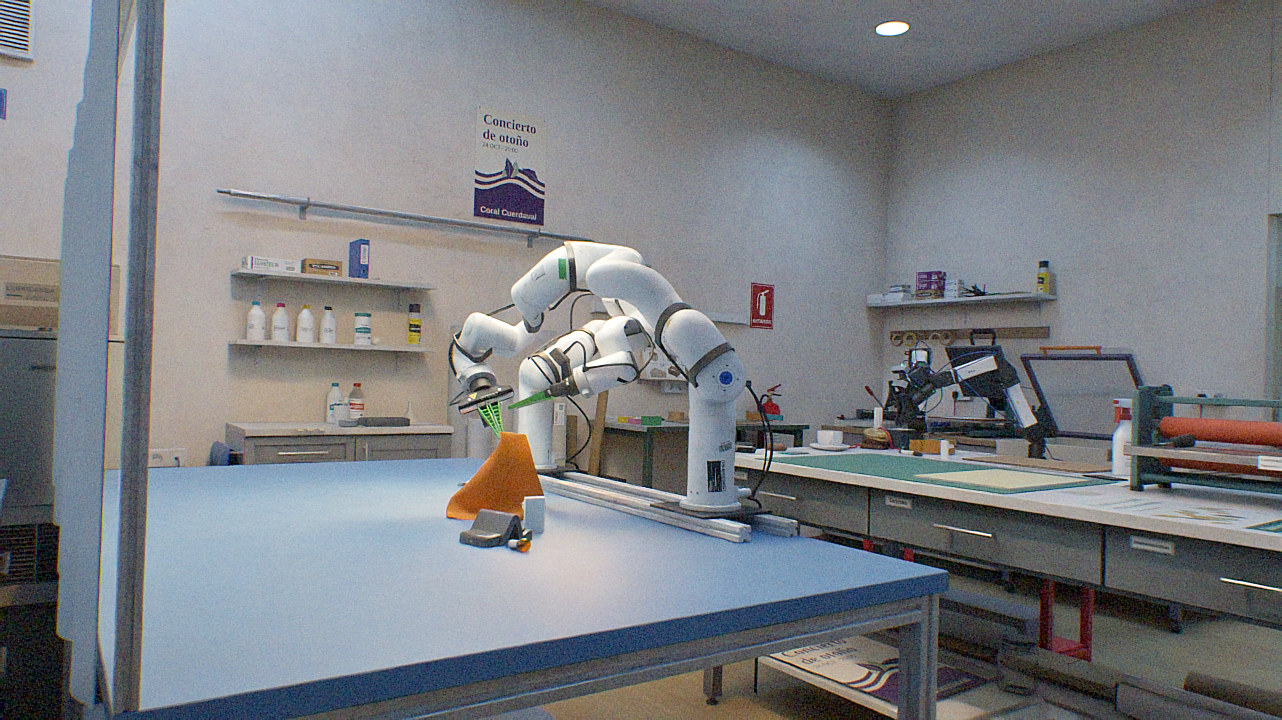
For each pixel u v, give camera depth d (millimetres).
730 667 3466
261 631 978
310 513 1759
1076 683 2717
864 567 1408
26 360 2296
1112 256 5100
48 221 3475
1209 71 4705
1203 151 4717
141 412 747
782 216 5839
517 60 4678
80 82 3533
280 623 1010
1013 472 2605
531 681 977
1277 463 1962
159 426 3709
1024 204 5566
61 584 939
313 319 3948
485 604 1118
